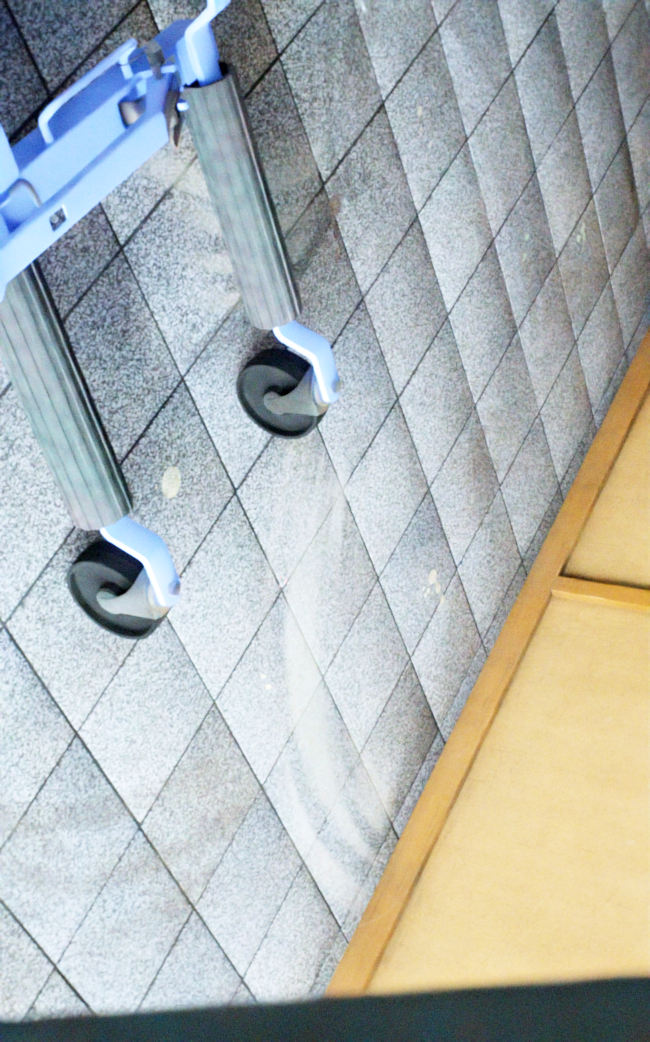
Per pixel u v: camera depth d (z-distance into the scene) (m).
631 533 3.003
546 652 2.855
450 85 2.437
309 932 2.402
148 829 1.987
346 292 2.242
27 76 1.615
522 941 2.456
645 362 3.311
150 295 1.844
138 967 2.009
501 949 2.457
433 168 2.424
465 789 2.692
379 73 2.241
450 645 2.714
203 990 2.154
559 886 2.506
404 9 2.279
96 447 1.595
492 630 2.866
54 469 1.607
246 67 1.953
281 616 2.204
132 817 1.956
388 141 2.290
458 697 2.772
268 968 2.305
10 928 1.774
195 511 1.984
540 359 2.893
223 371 1.997
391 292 2.359
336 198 2.183
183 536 1.968
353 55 2.172
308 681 2.296
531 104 2.709
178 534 1.958
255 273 1.844
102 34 1.708
